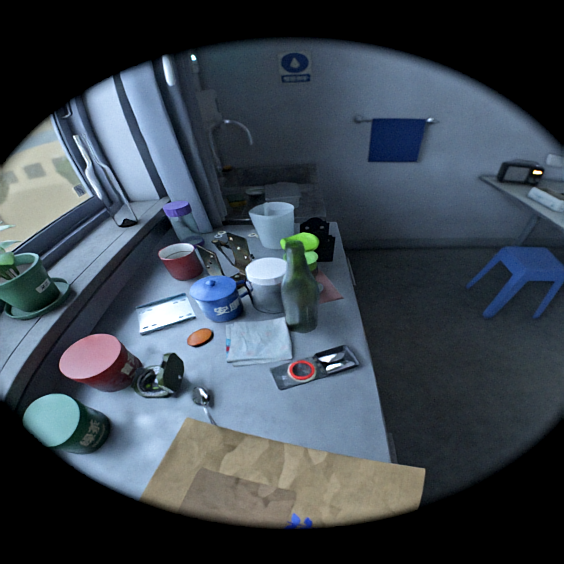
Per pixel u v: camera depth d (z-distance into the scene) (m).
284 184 1.127
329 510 0.292
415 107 1.324
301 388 0.449
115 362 0.415
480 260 1.990
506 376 1.209
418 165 1.608
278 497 0.310
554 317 1.481
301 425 0.397
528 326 1.446
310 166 1.546
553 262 1.272
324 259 0.734
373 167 1.635
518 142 1.422
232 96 1.307
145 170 0.838
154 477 0.332
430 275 1.875
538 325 1.444
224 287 0.535
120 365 0.426
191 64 1.030
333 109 1.360
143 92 0.552
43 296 0.467
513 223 1.930
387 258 2.069
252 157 1.600
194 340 0.533
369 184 1.732
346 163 1.620
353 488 0.316
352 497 0.305
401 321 1.549
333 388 0.446
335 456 0.354
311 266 0.650
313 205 1.074
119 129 0.723
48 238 0.650
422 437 1.022
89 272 0.576
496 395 1.136
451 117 1.351
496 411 1.074
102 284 0.627
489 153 1.506
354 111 1.364
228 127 1.449
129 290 0.689
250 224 1.016
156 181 0.903
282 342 0.522
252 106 1.353
